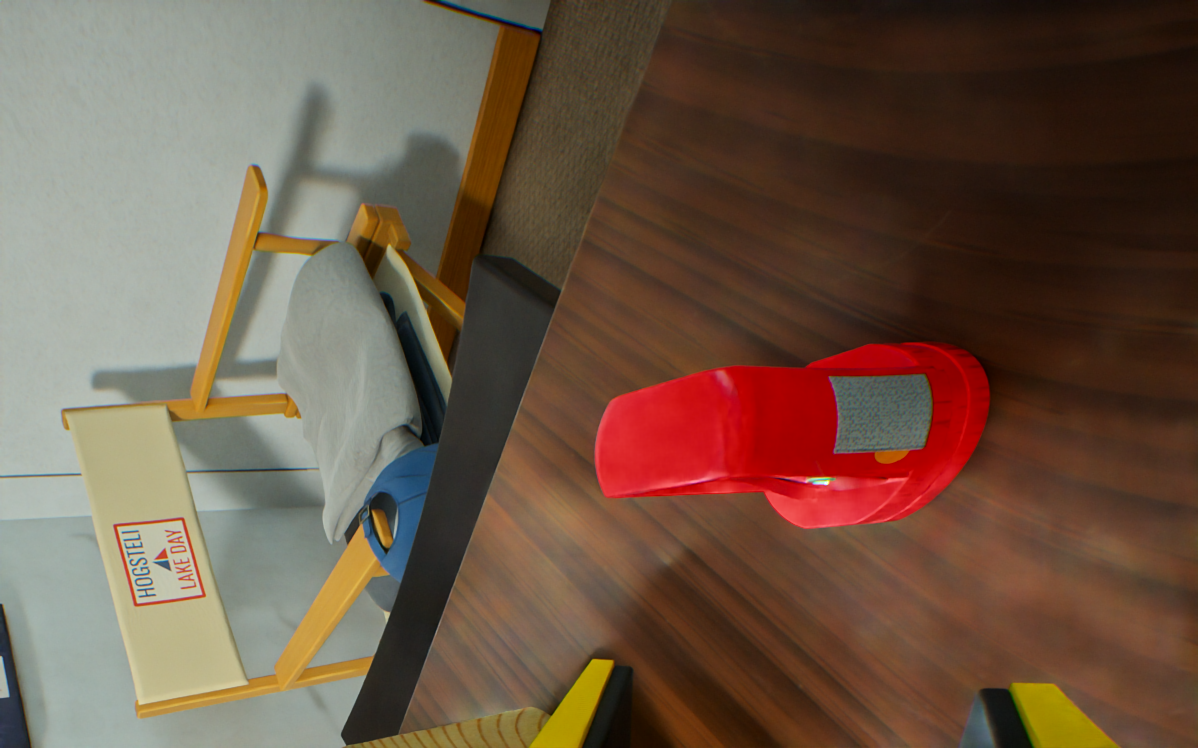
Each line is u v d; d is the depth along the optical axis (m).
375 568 0.932
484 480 0.572
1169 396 0.156
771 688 0.223
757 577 0.221
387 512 1.183
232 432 1.648
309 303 1.093
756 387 0.142
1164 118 0.159
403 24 1.286
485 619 0.334
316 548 1.751
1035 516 0.168
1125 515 0.160
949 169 0.176
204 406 1.354
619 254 0.243
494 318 0.517
